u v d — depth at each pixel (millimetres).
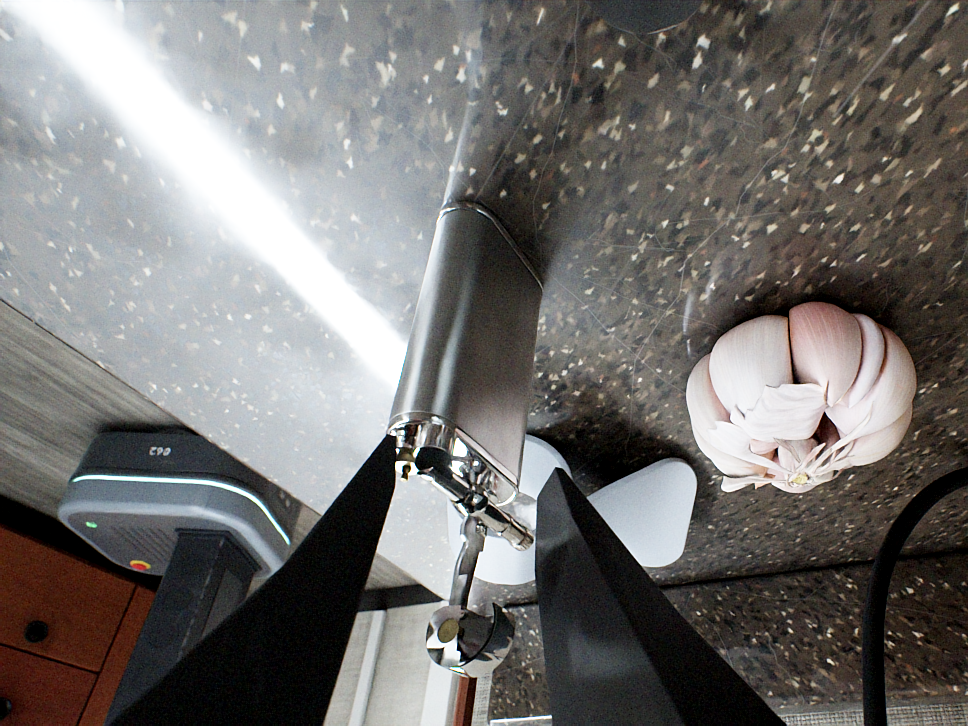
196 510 1671
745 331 170
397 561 308
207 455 1745
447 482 119
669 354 193
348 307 179
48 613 2109
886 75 129
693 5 112
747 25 122
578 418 218
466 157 144
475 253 145
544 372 200
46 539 2213
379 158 144
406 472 122
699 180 147
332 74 130
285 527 1937
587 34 123
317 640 77
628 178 147
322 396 210
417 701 2383
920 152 141
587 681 110
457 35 124
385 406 214
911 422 218
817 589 301
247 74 130
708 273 169
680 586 323
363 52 126
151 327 186
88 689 2179
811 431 173
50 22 123
